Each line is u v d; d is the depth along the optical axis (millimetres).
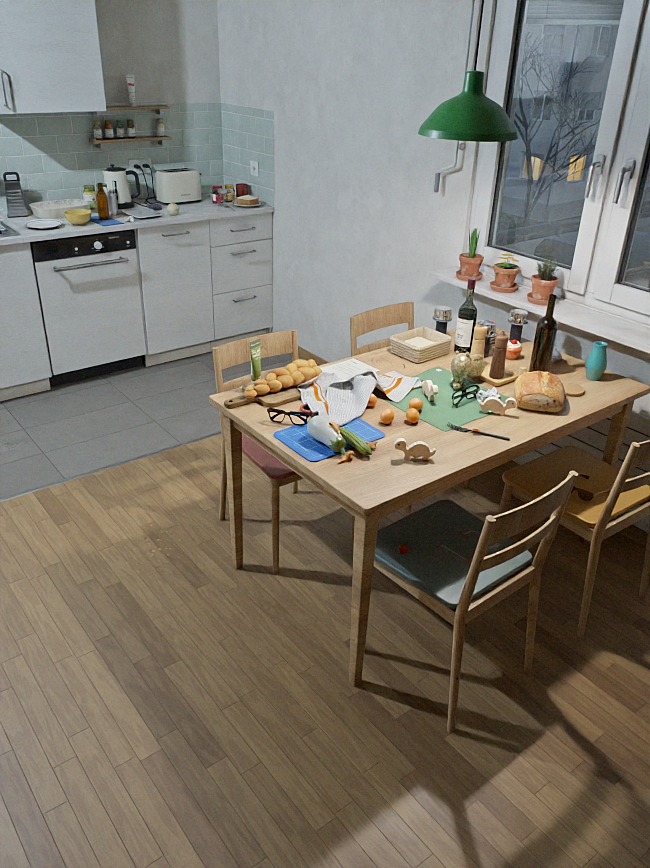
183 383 4355
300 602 2702
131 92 4298
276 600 2707
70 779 2036
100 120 4306
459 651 2081
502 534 1892
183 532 3058
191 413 4015
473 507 3289
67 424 3861
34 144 4140
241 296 4705
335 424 2210
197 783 2037
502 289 3122
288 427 2337
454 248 3473
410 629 2596
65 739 2150
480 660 2476
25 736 2155
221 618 2615
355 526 2069
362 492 2015
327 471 2107
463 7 3063
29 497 3250
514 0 2869
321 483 2084
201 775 2060
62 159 4264
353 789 2036
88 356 4231
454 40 3145
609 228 2816
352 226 4020
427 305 3724
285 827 1932
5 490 3294
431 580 2134
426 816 1972
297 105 4109
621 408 2723
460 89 3191
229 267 4562
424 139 3434
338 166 3975
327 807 1986
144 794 2003
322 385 2571
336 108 3859
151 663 2419
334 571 2865
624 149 2702
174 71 4458
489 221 3286
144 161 4555
